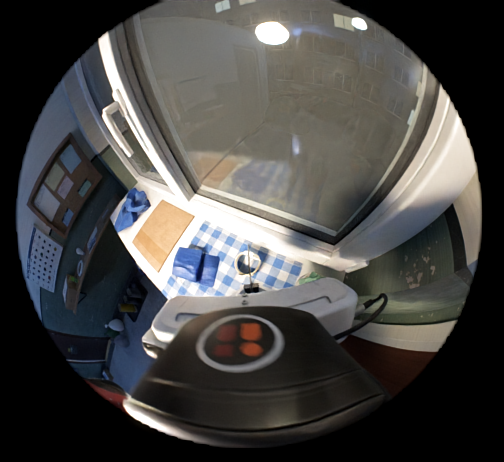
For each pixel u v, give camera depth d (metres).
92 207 0.648
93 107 0.169
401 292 0.091
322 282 0.125
